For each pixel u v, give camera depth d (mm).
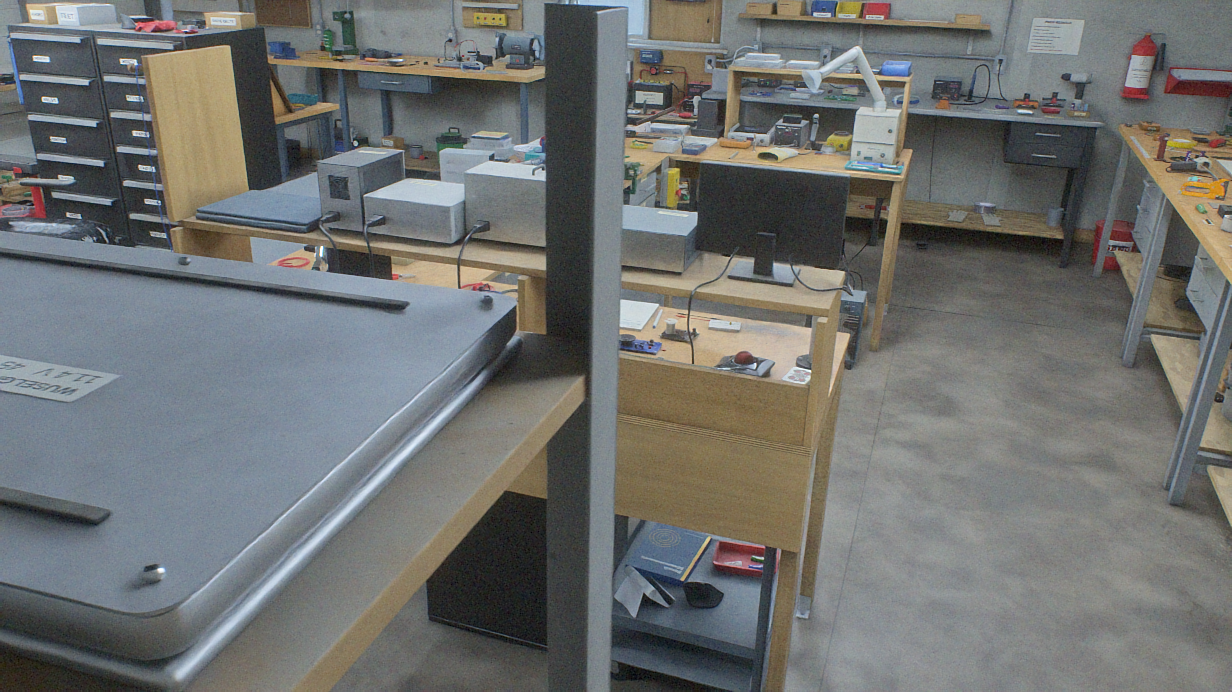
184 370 331
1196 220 3579
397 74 7014
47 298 392
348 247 2229
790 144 4853
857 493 3463
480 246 2220
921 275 5755
